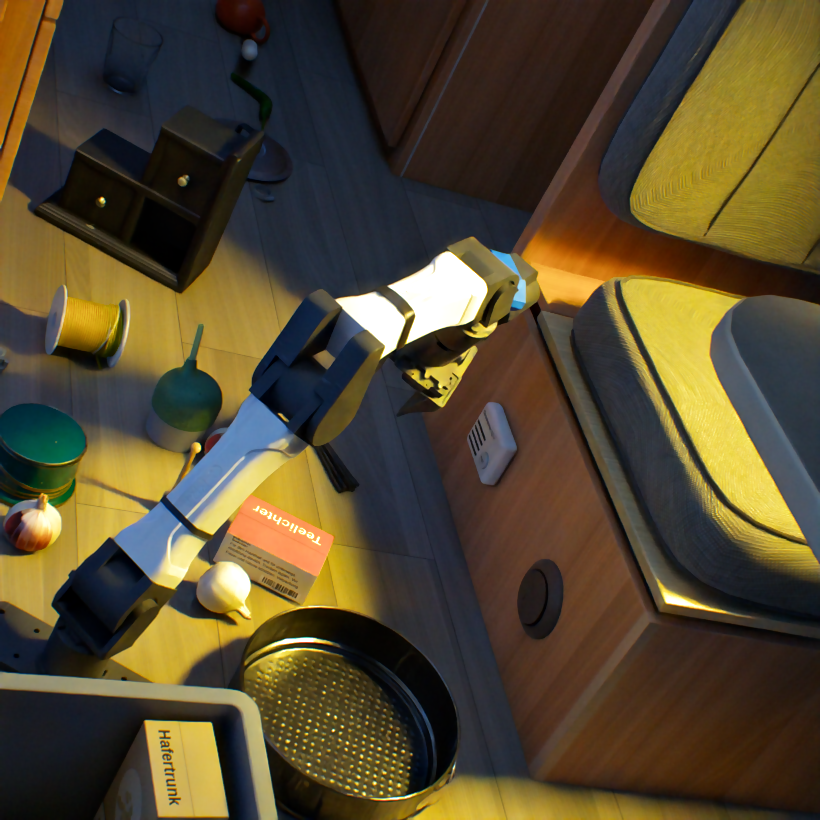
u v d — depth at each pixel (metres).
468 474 1.946
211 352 2.017
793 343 1.034
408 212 2.559
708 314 1.793
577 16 2.509
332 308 1.422
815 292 2.078
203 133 2.019
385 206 2.540
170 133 1.993
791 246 1.899
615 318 1.724
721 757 1.710
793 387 0.983
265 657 1.631
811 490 0.899
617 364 1.691
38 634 1.512
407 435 2.061
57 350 1.886
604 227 1.929
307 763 1.545
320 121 2.679
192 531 1.428
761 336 1.022
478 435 1.888
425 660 1.645
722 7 1.665
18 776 1.271
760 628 1.563
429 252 2.483
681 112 1.731
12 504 1.647
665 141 1.754
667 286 1.816
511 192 2.719
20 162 2.173
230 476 1.431
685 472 1.542
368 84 2.778
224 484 1.430
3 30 1.604
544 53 2.542
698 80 1.708
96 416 1.821
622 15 2.525
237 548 1.697
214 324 2.069
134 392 1.886
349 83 2.851
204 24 2.776
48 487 1.650
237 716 1.276
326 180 2.522
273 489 1.855
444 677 1.730
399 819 1.524
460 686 1.730
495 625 1.805
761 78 1.720
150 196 2.046
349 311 1.433
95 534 1.671
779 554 1.502
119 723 1.256
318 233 2.377
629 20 2.534
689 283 1.849
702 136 1.756
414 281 1.504
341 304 1.436
